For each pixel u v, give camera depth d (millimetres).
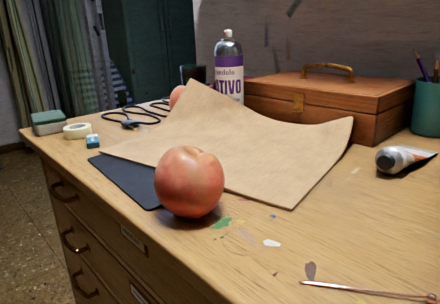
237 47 670
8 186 2381
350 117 568
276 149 550
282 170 477
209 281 288
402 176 455
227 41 672
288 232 347
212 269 300
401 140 586
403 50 700
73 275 768
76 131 672
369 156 526
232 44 666
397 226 348
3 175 2570
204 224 368
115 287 610
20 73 2692
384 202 394
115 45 3351
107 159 555
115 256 562
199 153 380
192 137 629
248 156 527
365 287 272
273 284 279
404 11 680
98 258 646
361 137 568
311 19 837
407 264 294
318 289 272
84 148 622
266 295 268
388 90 574
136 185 458
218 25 1086
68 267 901
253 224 363
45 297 1369
